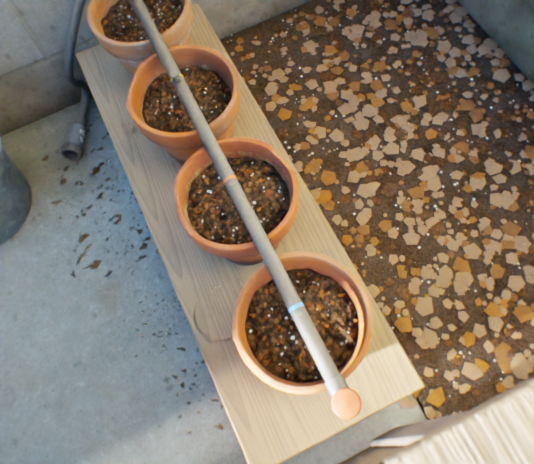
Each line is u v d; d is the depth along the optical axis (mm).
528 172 905
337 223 897
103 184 970
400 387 624
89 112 1041
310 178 939
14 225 925
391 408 771
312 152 960
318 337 505
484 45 1021
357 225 894
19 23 867
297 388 502
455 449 251
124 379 821
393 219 893
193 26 887
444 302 826
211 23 1053
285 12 1105
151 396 807
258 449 610
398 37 1050
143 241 915
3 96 975
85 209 951
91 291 886
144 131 651
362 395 624
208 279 700
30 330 866
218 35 1089
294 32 1081
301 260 564
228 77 684
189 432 780
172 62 660
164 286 878
